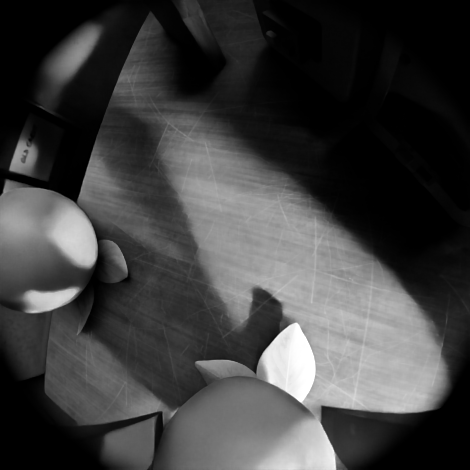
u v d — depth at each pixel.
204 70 0.203
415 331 0.137
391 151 0.146
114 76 0.760
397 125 0.119
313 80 0.171
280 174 0.173
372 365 0.143
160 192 0.205
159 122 0.213
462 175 0.098
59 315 0.234
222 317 0.178
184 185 0.198
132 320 0.203
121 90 0.235
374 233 0.150
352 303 0.151
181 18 0.146
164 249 0.199
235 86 0.192
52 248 0.143
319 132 0.167
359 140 0.158
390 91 0.105
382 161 0.152
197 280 0.187
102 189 0.228
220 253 0.183
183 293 0.190
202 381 0.178
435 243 0.138
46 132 1.149
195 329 0.184
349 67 0.122
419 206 0.143
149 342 0.196
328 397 0.149
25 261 0.132
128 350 0.202
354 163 0.158
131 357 0.200
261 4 0.140
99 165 0.233
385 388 0.139
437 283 0.135
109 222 0.221
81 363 0.220
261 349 0.166
